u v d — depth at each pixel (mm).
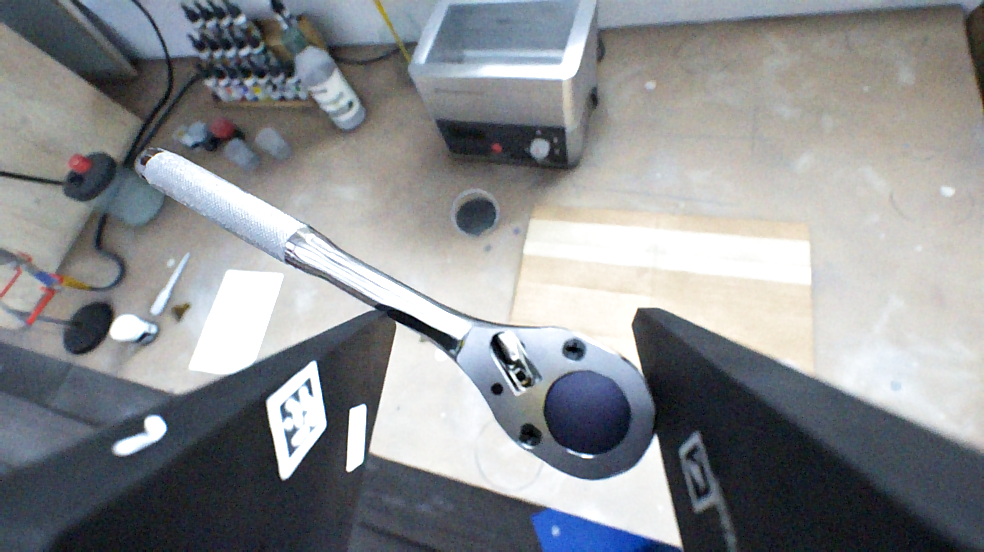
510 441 413
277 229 135
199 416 58
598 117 532
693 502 83
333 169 620
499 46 497
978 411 331
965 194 391
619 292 437
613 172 497
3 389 1765
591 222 475
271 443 68
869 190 415
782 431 55
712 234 434
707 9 533
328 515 87
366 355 110
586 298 443
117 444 52
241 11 644
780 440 55
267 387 68
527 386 112
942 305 363
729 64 512
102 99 729
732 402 67
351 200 588
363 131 634
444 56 475
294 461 74
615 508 369
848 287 387
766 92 484
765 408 58
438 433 434
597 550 1005
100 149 736
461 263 503
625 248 453
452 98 449
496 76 401
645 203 471
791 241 412
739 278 411
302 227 138
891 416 53
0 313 640
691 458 84
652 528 357
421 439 436
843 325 377
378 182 587
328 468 87
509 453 409
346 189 598
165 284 620
